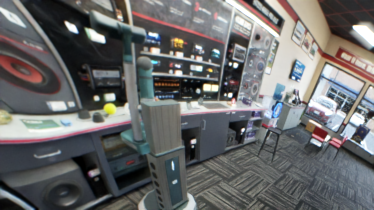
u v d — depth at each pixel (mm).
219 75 2138
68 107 923
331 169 4647
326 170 4431
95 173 1220
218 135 2495
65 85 849
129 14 905
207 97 2199
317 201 3097
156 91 1525
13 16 650
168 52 1368
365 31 3586
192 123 1910
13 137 655
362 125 6368
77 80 888
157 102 872
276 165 3488
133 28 547
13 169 705
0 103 708
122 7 862
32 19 672
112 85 1092
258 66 2709
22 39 679
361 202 3871
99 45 881
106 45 913
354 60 5221
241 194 2406
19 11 654
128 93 703
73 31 765
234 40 1944
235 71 2345
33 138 708
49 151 801
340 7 2989
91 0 741
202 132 2153
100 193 1362
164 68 1444
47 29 708
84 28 788
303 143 5382
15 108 742
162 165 1107
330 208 3104
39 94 778
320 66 5759
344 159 5998
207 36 1596
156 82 1463
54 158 843
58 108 869
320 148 5214
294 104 5087
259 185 2738
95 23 462
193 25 1376
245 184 2611
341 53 5244
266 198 2567
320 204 3064
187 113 1742
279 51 3350
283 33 3039
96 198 1360
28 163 740
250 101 2753
